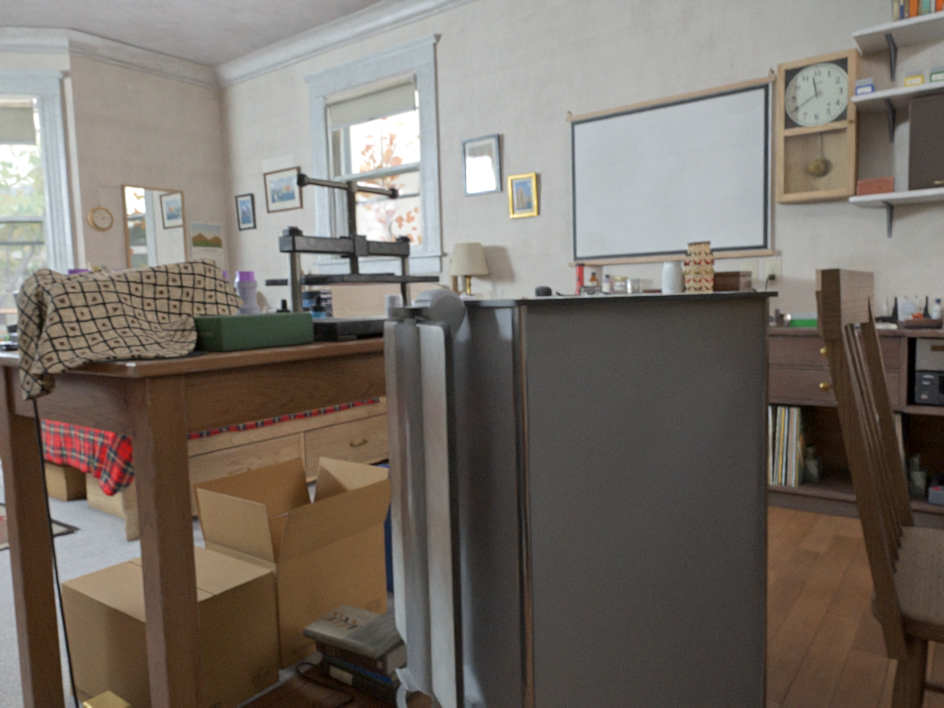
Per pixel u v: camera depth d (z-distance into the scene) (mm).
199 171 5305
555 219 3721
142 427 1043
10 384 1354
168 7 4158
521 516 943
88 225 4662
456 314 1042
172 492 1061
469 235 4074
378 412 3601
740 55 3088
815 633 1747
